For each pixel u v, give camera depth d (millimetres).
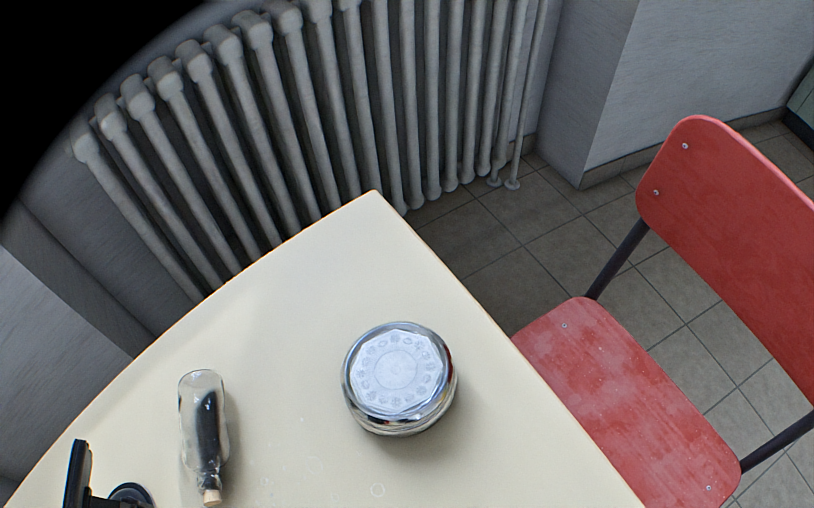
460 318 411
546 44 898
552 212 1280
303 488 378
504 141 1001
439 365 367
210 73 418
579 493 402
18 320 438
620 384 737
